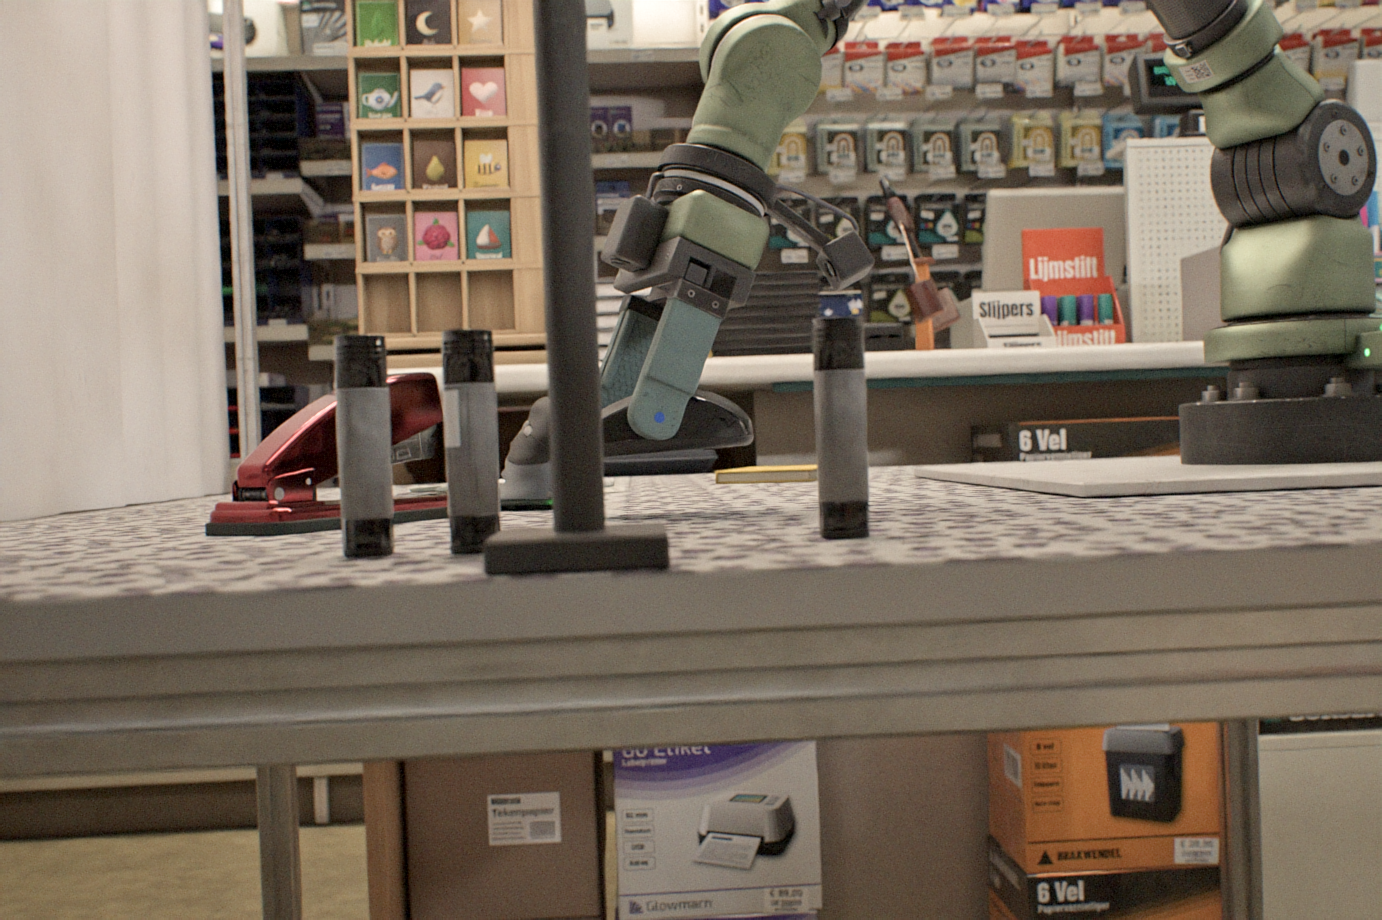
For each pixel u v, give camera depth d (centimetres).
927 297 199.2
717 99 79.9
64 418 123.4
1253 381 102.8
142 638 44.2
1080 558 45.6
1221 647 46.9
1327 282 99.9
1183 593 45.7
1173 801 196.1
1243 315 103.1
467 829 198.7
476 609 44.7
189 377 152.6
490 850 198.9
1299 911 192.9
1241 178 104.0
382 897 187.1
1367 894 193.4
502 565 45.7
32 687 45.0
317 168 359.2
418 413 85.8
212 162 168.8
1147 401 218.7
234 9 167.3
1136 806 195.8
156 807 353.4
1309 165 99.7
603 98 391.5
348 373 55.9
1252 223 105.9
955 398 217.0
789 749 198.4
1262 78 99.6
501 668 45.7
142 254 141.5
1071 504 75.3
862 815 216.9
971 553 47.7
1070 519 63.2
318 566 52.6
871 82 375.5
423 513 83.3
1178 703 46.8
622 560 45.9
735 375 186.1
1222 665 47.7
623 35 364.1
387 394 56.8
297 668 45.4
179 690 45.2
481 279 192.5
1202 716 46.8
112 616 44.1
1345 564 46.0
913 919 217.5
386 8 189.6
